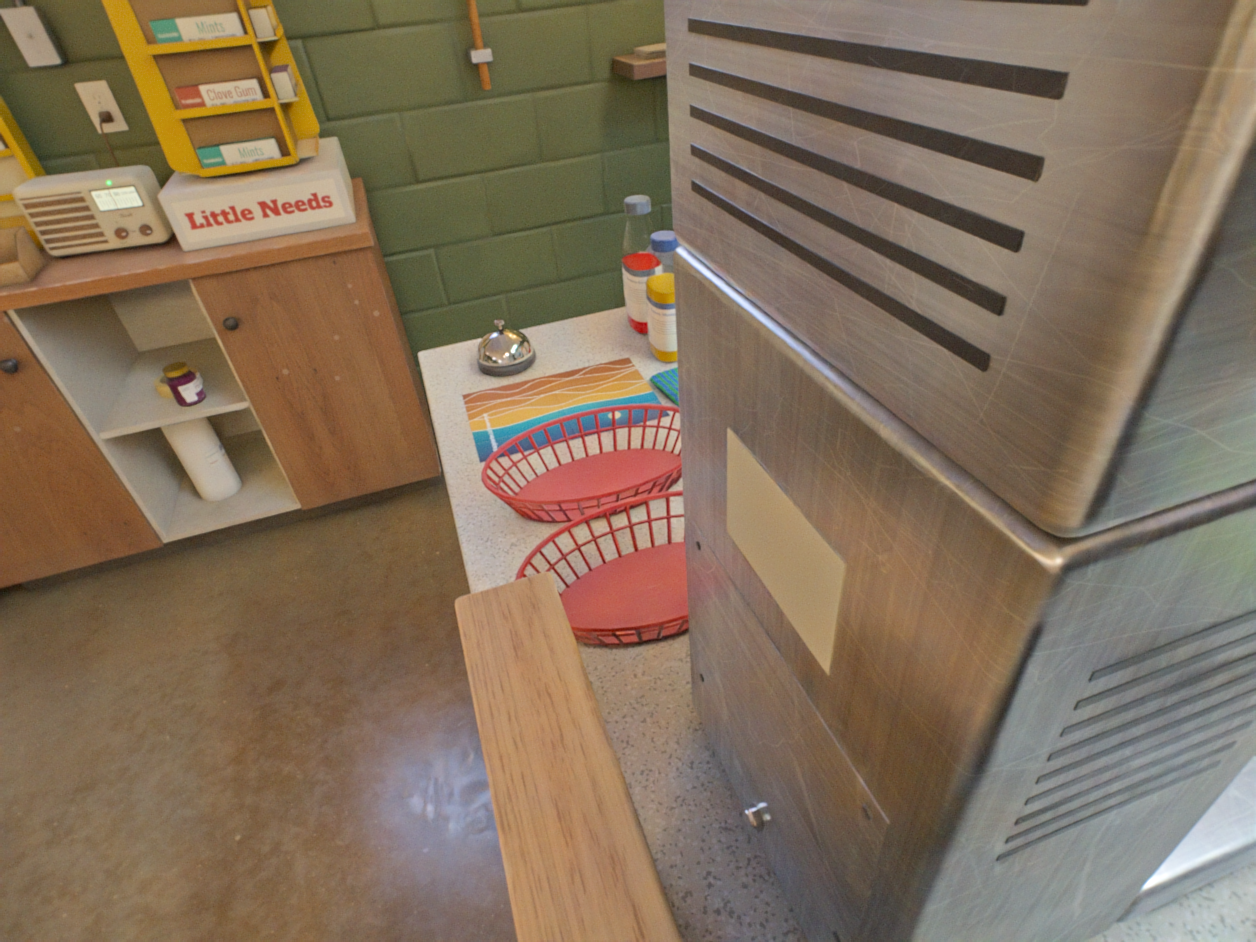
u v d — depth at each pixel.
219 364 2.096
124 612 1.963
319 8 1.895
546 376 0.964
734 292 0.269
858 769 0.268
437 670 1.713
